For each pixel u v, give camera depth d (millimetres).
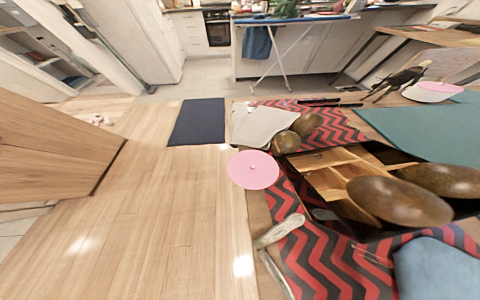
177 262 667
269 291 163
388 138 313
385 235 126
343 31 1393
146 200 877
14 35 1540
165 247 708
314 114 278
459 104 392
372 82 1682
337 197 171
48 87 1676
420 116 362
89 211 845
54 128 730
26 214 755
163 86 2006
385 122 351
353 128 337
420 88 391
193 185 935
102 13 1160
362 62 1773
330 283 165
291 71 1865
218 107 1559
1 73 1337
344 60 1736
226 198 867
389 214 115
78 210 852
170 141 1218
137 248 710
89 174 882
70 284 628
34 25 1794
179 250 698
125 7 1130
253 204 231
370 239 124
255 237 200
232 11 1383
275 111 389
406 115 367
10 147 580
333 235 197
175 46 2145
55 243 739
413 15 1266
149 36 1354
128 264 668
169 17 2014
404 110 382
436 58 600
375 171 210
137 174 1011
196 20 2111
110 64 1412
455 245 184
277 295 161
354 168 244
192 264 659
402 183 120
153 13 1546
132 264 667
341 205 183
